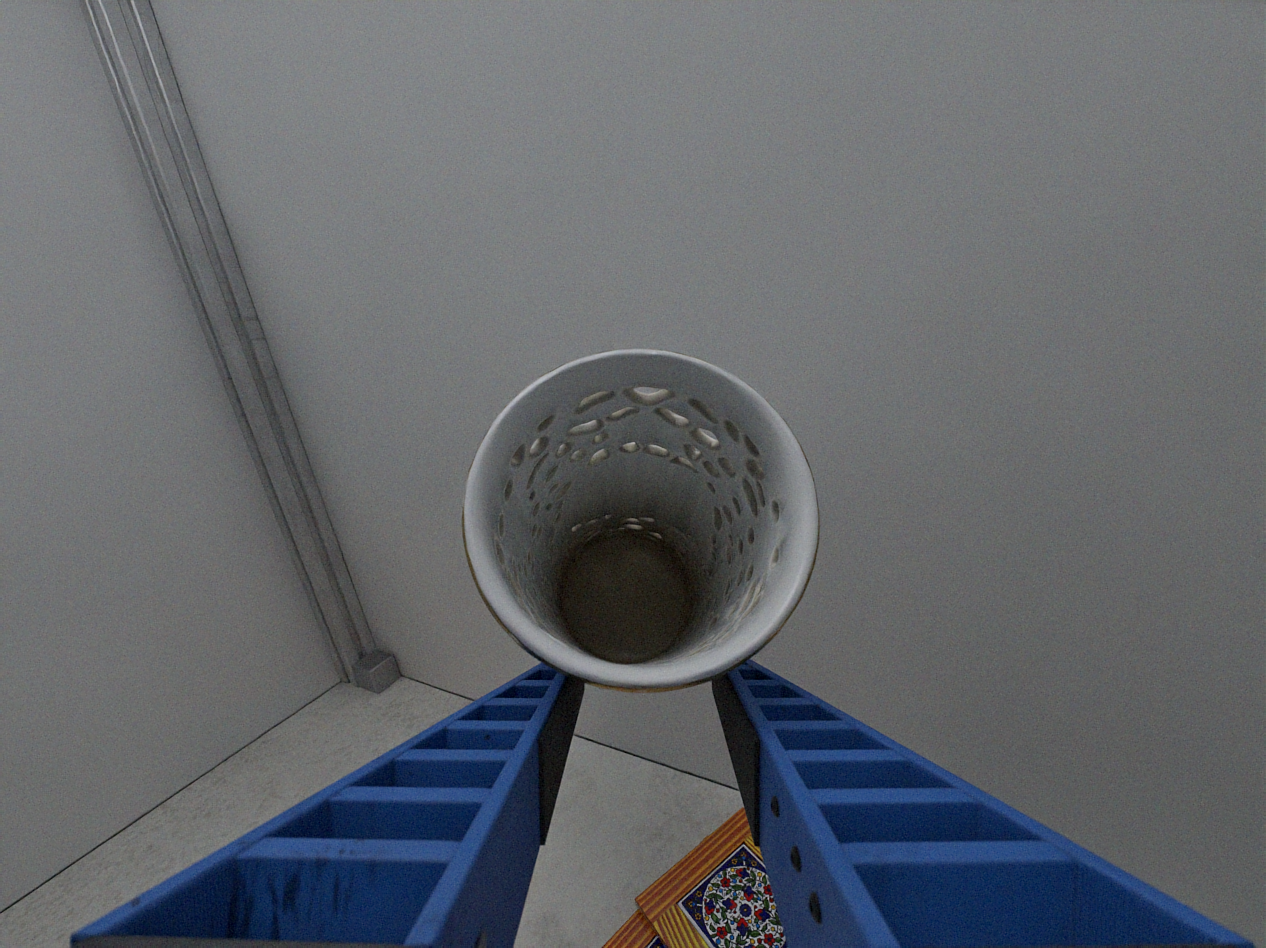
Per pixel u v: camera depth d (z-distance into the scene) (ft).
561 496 0.495
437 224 1.217
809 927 0.203
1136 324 0.697
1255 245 0.619
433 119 1.120
